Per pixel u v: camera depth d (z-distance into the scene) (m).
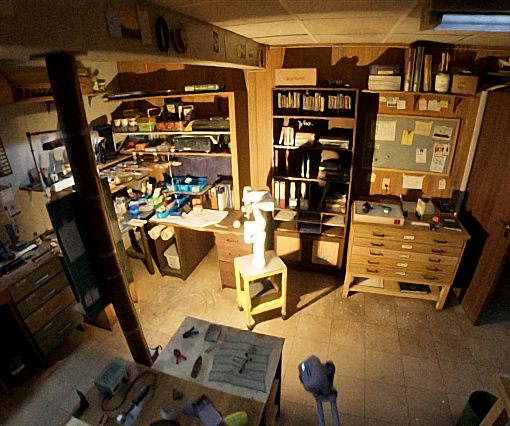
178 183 3.243
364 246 2.562
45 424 1.698
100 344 2.364
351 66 2.578
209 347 1.448
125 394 1.170
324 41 2.467
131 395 1.171
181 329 1.568
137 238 4.064
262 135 3.129
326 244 3.066
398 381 1.976
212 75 3.005
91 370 2.117
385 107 2.639
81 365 2.154
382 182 2.947
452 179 2.707
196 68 3.020
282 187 2.988
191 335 1.528
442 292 2.538
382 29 1.813
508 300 2.634
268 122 3.050
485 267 2.284
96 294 1.194
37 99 2.176
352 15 1.459
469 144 2.526
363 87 2.625
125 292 1.254
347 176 2.803
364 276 2.722
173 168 3.441
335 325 2.545
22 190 2.370
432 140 2.613
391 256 2.521
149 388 1.207
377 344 2.311
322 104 2.606
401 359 2.151
